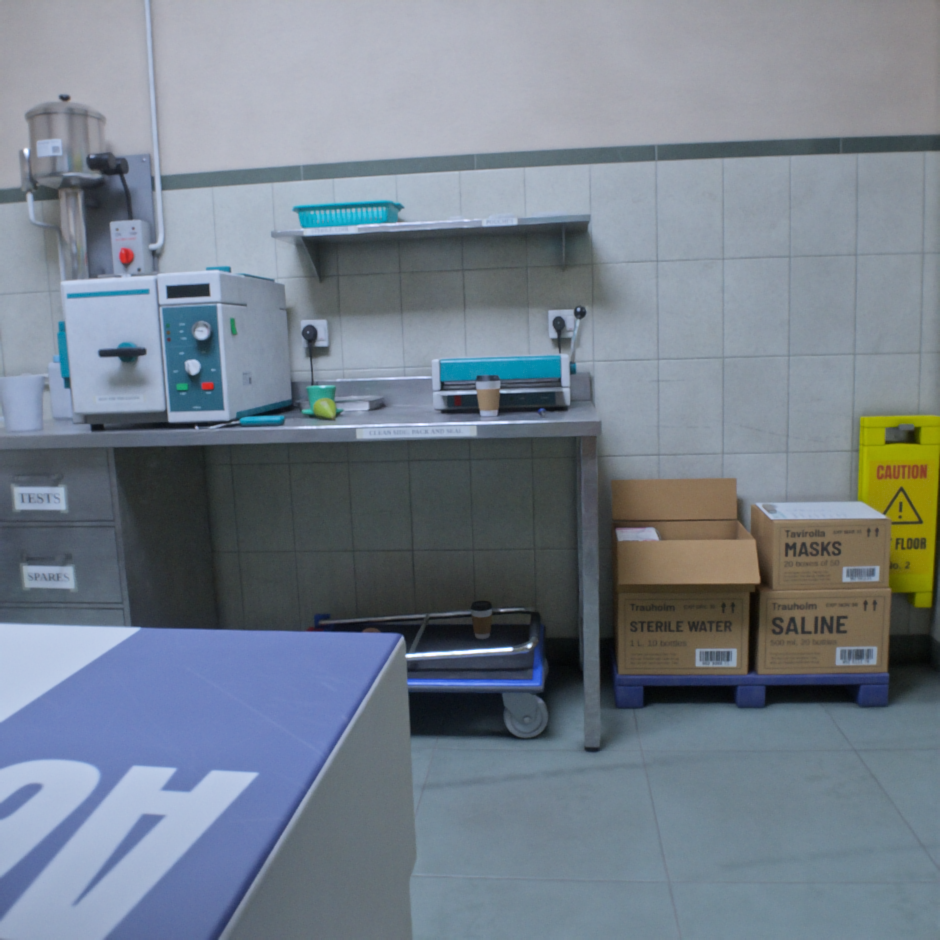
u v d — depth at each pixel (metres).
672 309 2.571
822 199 2.478
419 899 1.619
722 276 2.541
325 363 2.705
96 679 0.156
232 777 0.119
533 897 1.613
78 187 2.534
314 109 2.596
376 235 2.487
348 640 0.174
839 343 2.535
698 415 2.610
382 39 2.544
